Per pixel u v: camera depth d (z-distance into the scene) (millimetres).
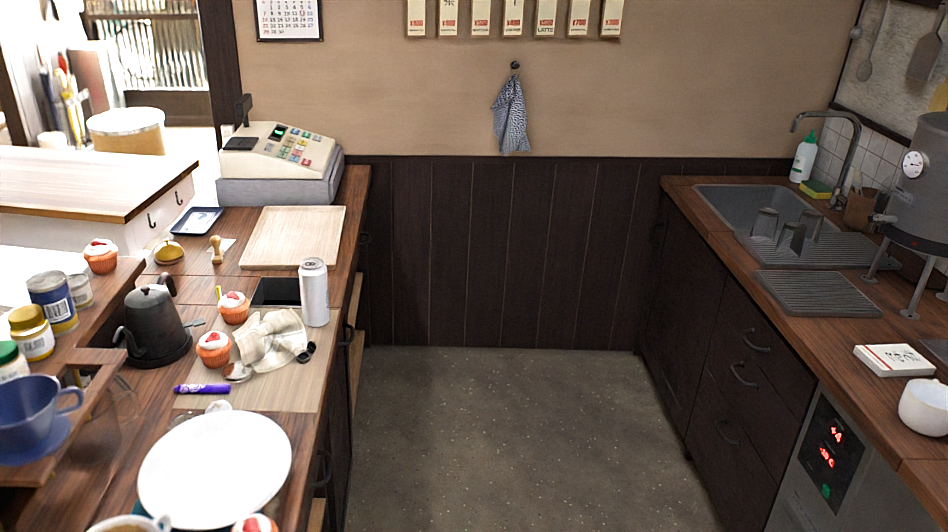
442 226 2582
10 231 2180
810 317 1597
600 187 2468
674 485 2165
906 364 1402
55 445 972
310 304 1500
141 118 3799
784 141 2350
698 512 2069
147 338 1394
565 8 2188
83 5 5268
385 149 2452
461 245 2615
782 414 1628
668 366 2402
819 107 2288
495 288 2697
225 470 1140
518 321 2764
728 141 2362
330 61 2314
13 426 913
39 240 2170
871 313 1583
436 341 2837
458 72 2306
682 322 2278
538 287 2682
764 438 1712
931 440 1234
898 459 1205
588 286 2667
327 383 1375
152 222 2231
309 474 1164
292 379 1370
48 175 2337
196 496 1092
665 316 2438
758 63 2232
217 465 1150
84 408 1049
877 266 1718
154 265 1812
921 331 1540
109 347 1450
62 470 1145
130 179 2293
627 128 2362
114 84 5342
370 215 2578
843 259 1812
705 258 2082
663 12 2176
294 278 1743
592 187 2470
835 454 1417
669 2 2161
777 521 1642
